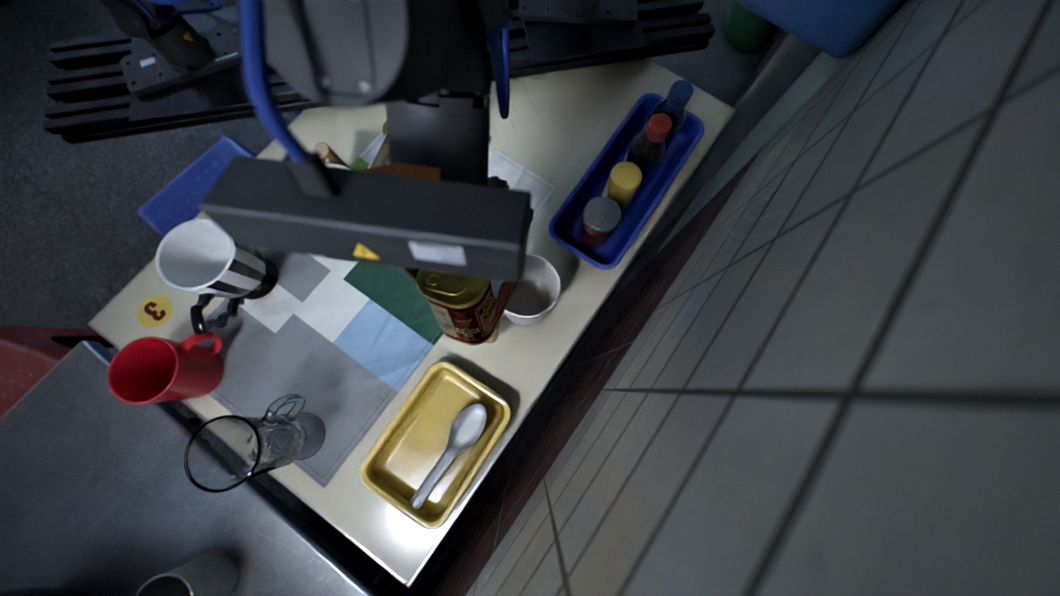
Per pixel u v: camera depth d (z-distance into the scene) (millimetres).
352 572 503
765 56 1590
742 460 111
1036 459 53
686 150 611
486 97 207
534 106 664
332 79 130
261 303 571
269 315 567
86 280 1293
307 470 521
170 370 538
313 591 491
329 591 491
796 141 313
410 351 562
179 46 560
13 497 504
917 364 80
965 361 71
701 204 657
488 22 159
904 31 239
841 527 72
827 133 247
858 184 159
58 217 1341
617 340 512
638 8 668
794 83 572
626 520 153
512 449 961
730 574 88
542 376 561
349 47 124
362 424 537
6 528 496
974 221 90
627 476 181
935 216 104
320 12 120
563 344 572
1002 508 53
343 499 516
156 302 567
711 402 152
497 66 197
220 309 567
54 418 528
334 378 550
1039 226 75
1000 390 63
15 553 490
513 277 161
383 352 560
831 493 78
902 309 93
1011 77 113
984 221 88
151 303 566
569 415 468
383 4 116
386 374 553
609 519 168
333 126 643
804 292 141
